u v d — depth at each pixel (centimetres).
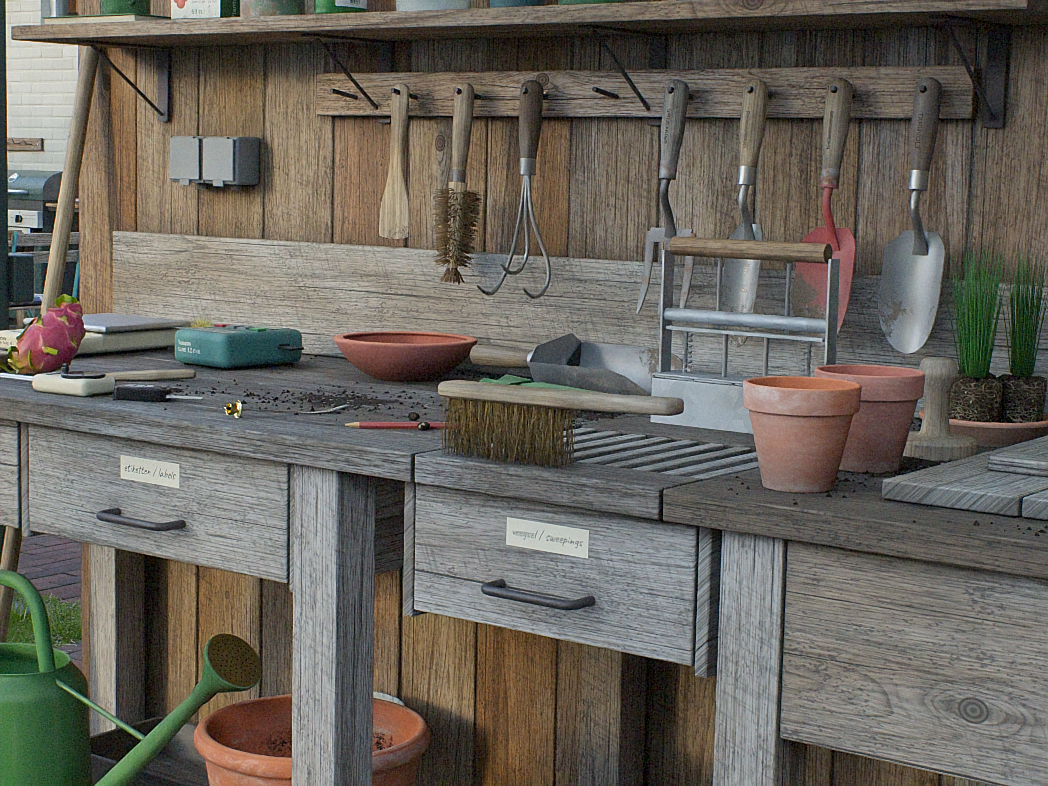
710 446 204.6
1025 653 158.6
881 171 232.3
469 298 268.4
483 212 269.6
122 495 224.8
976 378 209.3
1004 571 156.6
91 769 268.6
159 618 317.4
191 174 295.8
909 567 164.3
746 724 175.0
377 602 287.8
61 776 259.9
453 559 195.2
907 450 197.6
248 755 226.2
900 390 185.2
